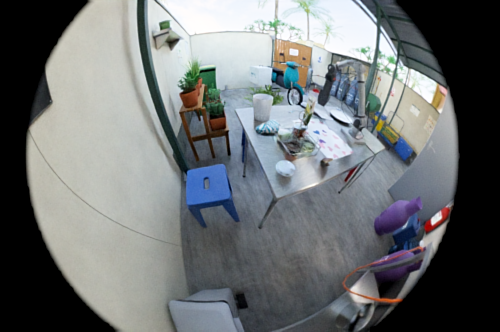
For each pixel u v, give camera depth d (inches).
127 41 11.32
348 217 33.73
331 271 20.65
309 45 113.06
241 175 51.81
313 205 40.24
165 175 34.84
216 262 27.46
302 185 15.14
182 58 65.62
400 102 54.11
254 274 24.70
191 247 30.32
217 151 62.53
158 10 16.77
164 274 15.07
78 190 5.01
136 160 20.91
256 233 34.67
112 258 6.00
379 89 81.65
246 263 27.47
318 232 32.37
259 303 17.01
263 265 26.75
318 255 26.35
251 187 47.57
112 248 7.13
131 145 19.58
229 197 26.25
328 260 24.03
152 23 17.80
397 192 28.87
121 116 16.11
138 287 6.53
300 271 23.62
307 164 17.77
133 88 19.27
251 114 29.49
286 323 9.44
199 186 28.05
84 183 6.37
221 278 23.60
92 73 5.91
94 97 8.02
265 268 25.97
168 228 26.88
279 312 13.54
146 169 24.55
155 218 22.67
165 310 6.67
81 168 6.22
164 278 14.15
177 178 44.87
